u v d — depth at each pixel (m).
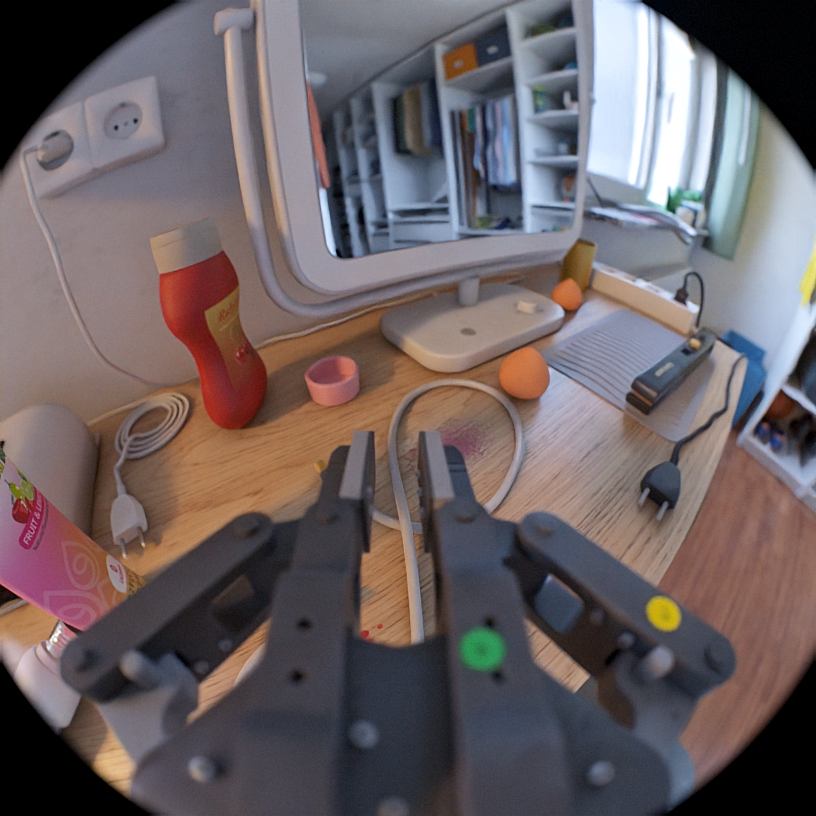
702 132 0.858
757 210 0.910
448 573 0.053
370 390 0.316
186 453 0.257
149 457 0.252
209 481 0.234
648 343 0.389
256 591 0.068
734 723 0.355
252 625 0.062
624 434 0.262
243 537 0.063
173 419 0.285
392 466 0.236
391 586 0.177
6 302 0.161
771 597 0.607
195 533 0.198
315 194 0.216
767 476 1.007
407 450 0.258
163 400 0.309
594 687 0.408
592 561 0.058
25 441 0.155
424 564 0.187
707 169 0.990
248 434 0.274
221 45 0.156
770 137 0.586
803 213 0.658
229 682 0.127
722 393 0.306
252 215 0.212
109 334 0.269
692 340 0.314
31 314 0.191
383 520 0.204
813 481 0.785
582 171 0.360
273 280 0.255
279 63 0.137
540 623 0.065
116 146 0.149
